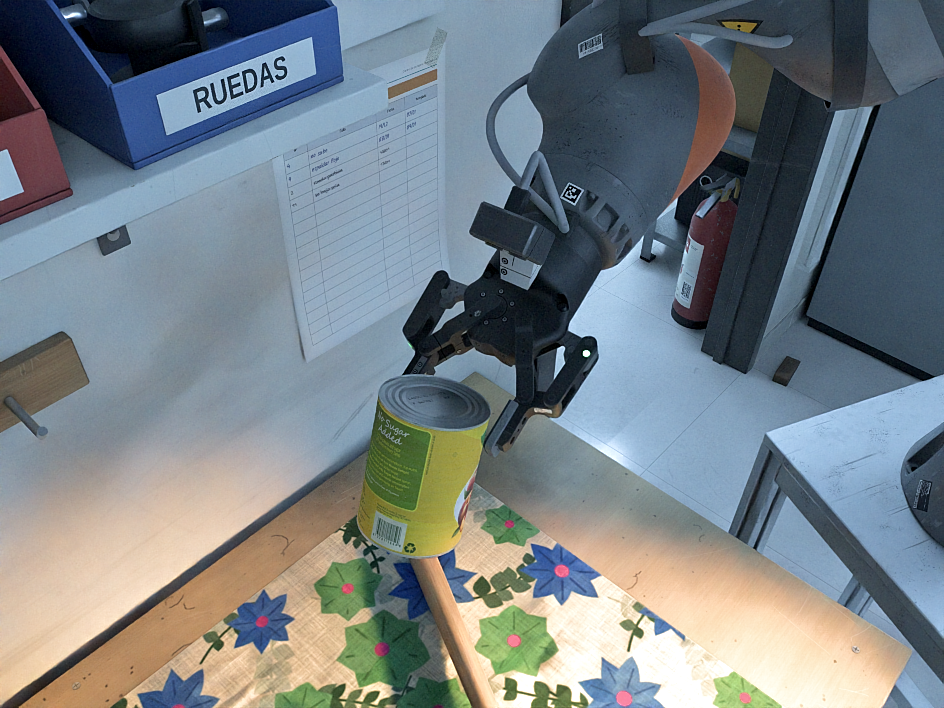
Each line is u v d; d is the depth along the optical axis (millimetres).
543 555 885
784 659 798
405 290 927
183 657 793
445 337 591
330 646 804
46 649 777
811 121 1778
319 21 426
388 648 804
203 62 385
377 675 783
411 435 513
